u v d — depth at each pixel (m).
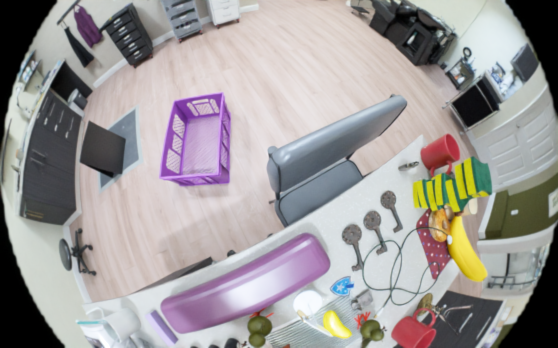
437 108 1.509
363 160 1.186
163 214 0.973
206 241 0.950
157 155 1.097
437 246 0.292
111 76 1.396
